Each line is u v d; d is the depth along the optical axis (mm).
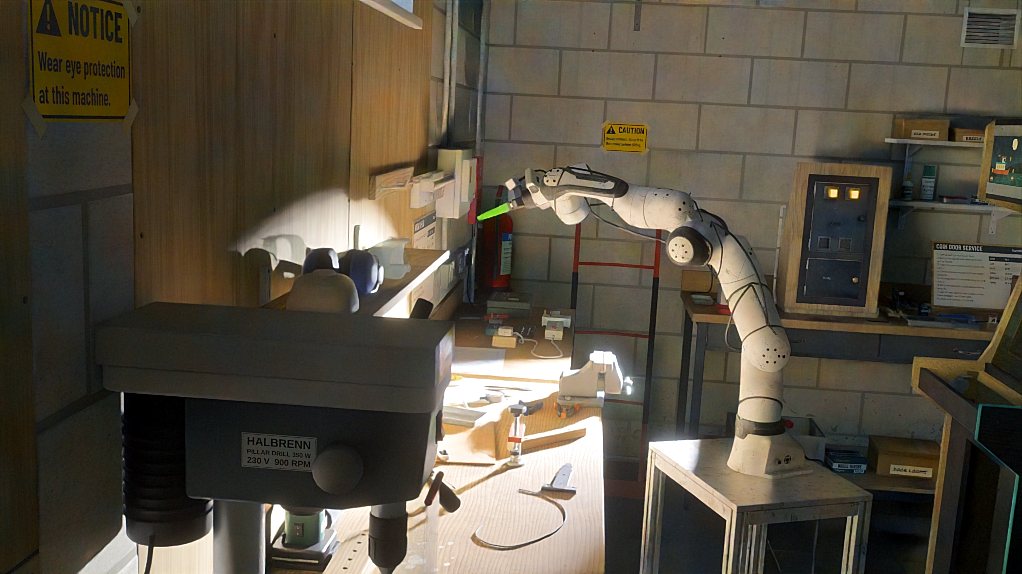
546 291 4941
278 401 1081
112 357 1088
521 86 4791
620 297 4916
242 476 1119
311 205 1919
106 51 1080
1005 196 2946
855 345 4269
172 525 1148
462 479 2175
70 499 1067
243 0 1487
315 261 1700
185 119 1303
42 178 974
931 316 4490
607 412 5015
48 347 1005
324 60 1947
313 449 1106
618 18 4701
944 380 3196
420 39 2971
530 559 1795
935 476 4468
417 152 3038
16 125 923
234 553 1163
